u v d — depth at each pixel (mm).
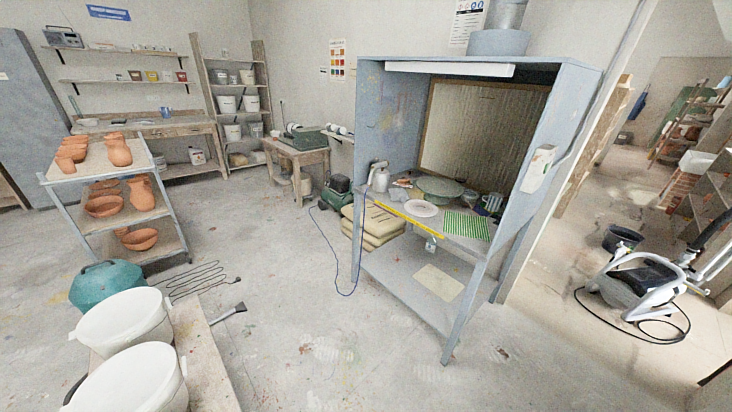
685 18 3769
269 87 3916
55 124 2602
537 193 1282
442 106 1733
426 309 1631
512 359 1605
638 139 7595
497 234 1018
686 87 6156
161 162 3443
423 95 1788
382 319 1814
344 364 1523
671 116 6458
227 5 3487
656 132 6956
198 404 954
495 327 1805
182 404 906
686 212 3316
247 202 3239
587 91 1106
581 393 1451
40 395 1304
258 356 1537
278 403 1329
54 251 2253
